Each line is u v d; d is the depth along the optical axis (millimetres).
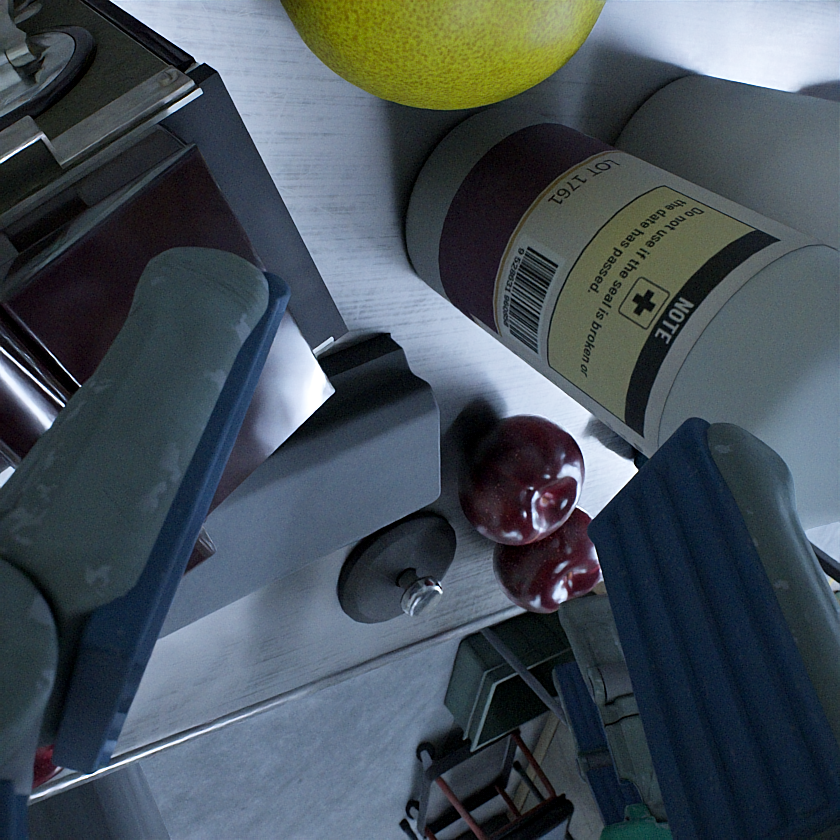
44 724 63
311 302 167
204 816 2123
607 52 302
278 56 237
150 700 357
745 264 202
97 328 123
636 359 214
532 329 246
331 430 285
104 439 61
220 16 222
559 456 354
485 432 366
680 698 85
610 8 292
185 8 216
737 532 83
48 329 118
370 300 304
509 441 353
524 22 192
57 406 119
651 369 210
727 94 308
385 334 316
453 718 2610
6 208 126
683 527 90
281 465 277
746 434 94
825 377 182
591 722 395
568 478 361
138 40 152
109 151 129
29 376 114
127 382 66
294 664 401
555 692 2612
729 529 84
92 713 58
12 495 61
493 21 188
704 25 322
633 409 220
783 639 75
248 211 148
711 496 87
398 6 182
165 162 122
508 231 249
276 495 280
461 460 387
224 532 275
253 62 234
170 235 125
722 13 324
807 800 68
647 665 90
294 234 156
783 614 78
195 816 2100
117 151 129
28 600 51
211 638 357
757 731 76
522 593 411
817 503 197
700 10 316
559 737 2991
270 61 236
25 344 115
